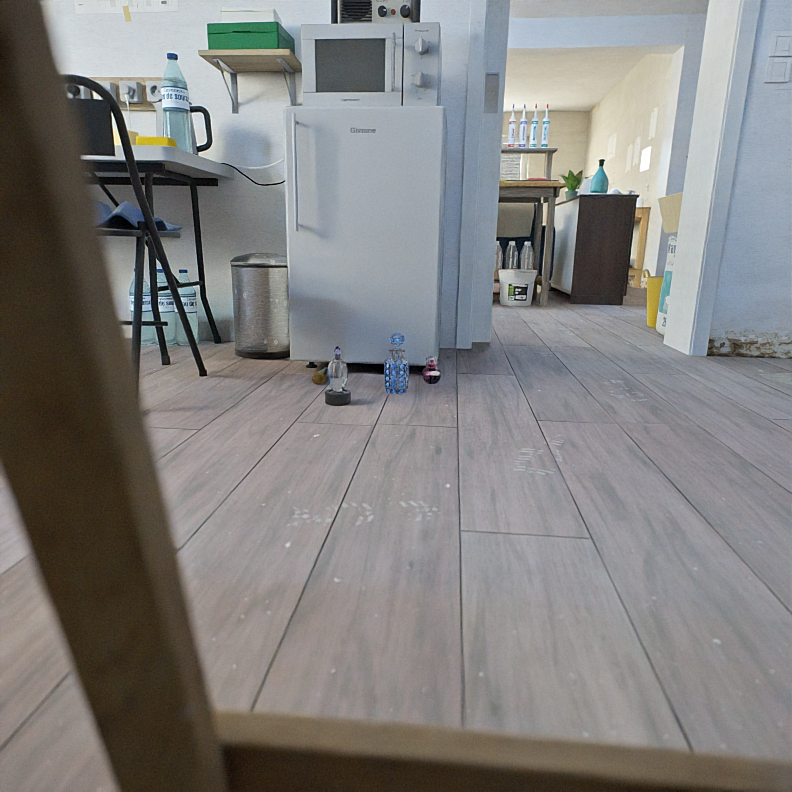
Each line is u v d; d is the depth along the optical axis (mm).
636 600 775
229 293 2662
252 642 681
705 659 668
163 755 264
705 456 1313
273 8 2222
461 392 1841
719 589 804
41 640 681
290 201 1934
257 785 305
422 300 1969
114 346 183
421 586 797
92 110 1407
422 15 2329
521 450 1330
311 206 1931
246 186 2545
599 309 4315
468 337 2597
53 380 179
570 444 1376
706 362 2386
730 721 582
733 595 791
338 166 1894
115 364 184
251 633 697
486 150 2538
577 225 4528
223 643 679
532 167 9987
